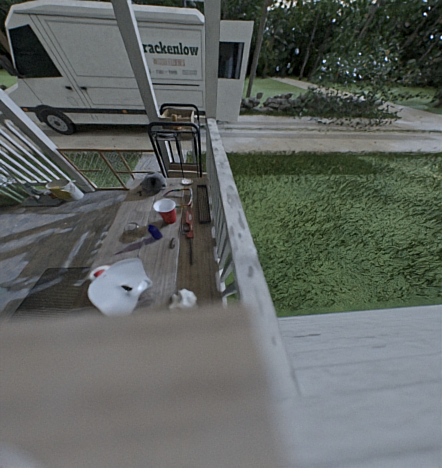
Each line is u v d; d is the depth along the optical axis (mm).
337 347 422
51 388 57
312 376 273
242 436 51
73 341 67
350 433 159
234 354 65
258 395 58
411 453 131
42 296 1051
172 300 382
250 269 357
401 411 181
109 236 542
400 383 240
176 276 460
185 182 772
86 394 56
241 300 311
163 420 53
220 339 69
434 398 197
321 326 715
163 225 586
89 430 51
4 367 60
